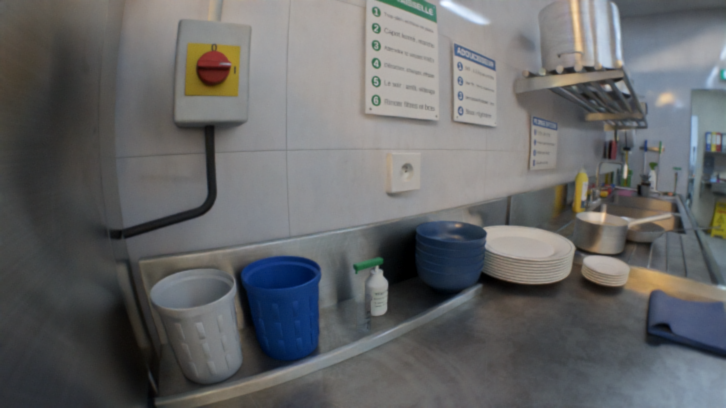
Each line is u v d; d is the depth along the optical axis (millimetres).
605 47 629
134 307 285
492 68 770
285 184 480
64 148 144
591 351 325
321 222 528
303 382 319
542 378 297
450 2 661
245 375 319
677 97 2057
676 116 2101
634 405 205
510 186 924
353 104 536
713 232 2652
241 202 439
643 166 2472
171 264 355
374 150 577
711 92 2688
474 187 793
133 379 200
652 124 2360
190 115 309
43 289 97
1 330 54
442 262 517
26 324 73
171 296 328
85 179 185
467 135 748
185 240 391
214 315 291
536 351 354
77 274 147
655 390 211
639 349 296
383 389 312
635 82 2456
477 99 737
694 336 261
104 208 236
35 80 97
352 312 499
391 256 596
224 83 326
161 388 262
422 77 611
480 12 740
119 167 324
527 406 256
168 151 364
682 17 1785
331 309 507
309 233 500
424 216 639
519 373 315
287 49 448
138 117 332
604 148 1908
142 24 309
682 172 2105
